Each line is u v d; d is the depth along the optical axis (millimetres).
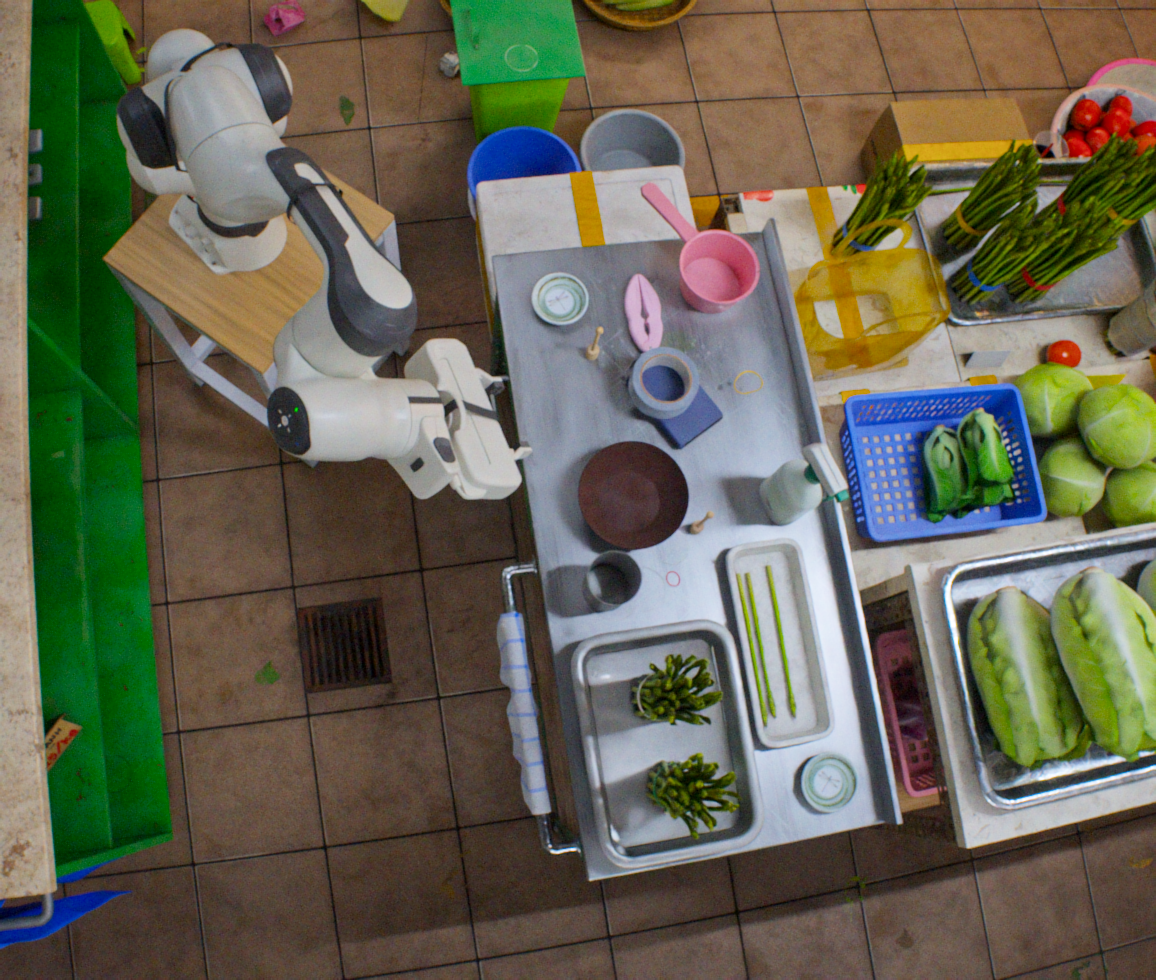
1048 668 1403
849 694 1658
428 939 2223
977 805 1479
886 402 1862
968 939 2333
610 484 1699
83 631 1904
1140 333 2112
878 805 1619
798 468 1571
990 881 2371
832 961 2294
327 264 1027
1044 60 2973
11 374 1605
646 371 1728
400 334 1036
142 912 2173
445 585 2416
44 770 1486
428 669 2367
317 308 1031
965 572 1525
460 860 2272
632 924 2274
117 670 2200
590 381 1741
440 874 2260
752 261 1746
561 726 2170
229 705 2301
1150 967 2356
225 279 1823
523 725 1649
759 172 2764
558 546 1669
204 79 1094
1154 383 2049
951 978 2308
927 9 2973
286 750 2291
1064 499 1846
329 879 2236
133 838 2050
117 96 2519
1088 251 2054
